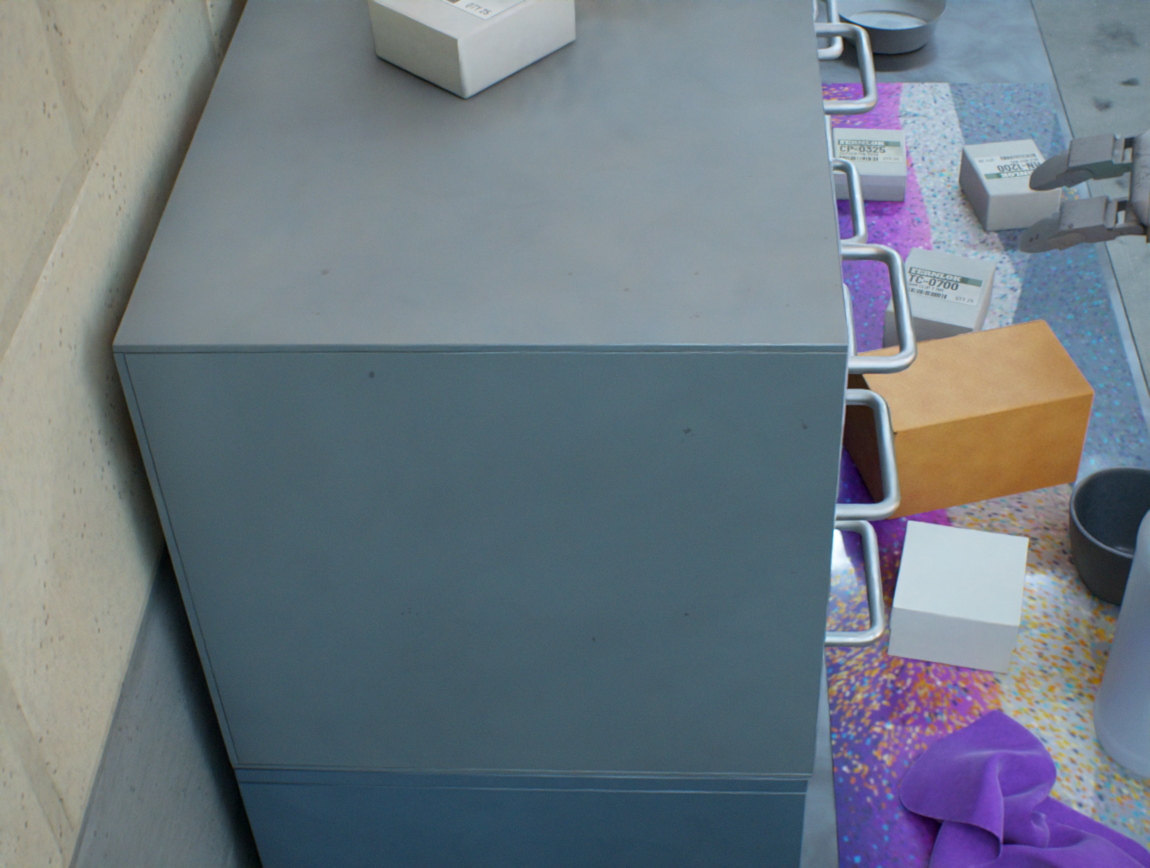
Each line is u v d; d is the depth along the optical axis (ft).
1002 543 3.901
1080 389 4.079
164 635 2.739
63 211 2.305
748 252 2.401
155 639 2.693
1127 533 4.056
